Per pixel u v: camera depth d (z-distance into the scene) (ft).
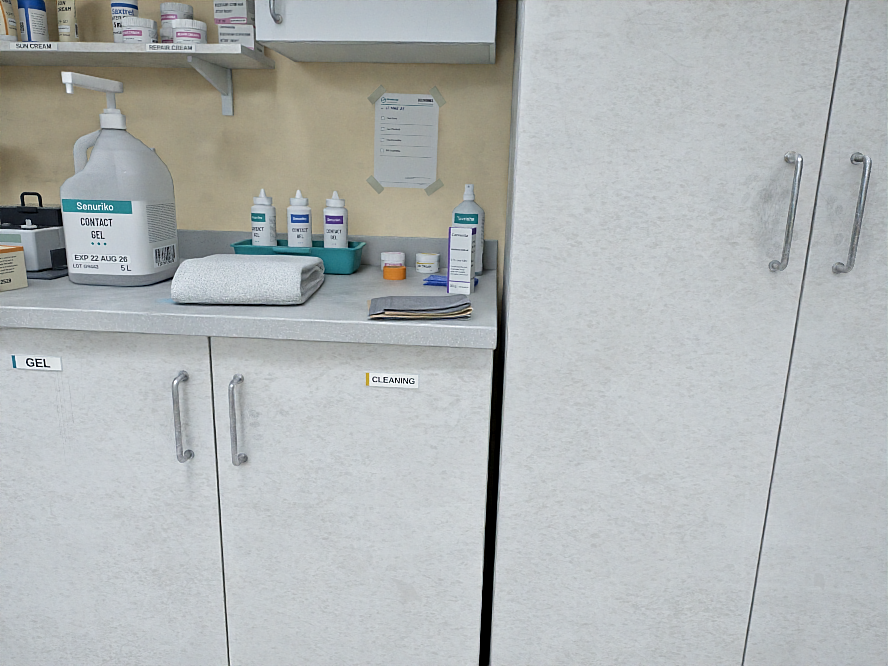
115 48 4.417
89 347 3.645
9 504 3.928
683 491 3.692
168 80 5.174
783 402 3.548
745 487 3.656
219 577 3.926
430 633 3.896
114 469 3.813
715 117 3.221
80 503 3.886
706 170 3.282
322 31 4.190
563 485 3.744
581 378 3.587
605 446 3.668
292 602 3.925
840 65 3.121
